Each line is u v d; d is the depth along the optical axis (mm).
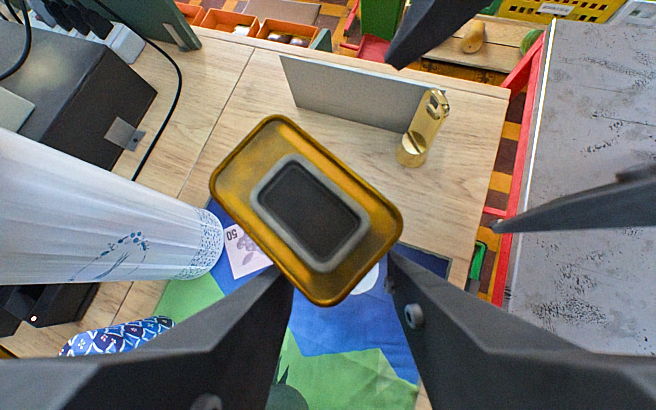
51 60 371
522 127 341
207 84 455
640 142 283
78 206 177
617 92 302
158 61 487
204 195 395
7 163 144
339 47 1621
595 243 262
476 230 328
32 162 158
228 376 53
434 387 64
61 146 355
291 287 94
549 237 269
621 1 923
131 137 443
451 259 322
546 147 295
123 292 370
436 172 355
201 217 331
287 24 717
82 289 351
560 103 307
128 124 431
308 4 1745
